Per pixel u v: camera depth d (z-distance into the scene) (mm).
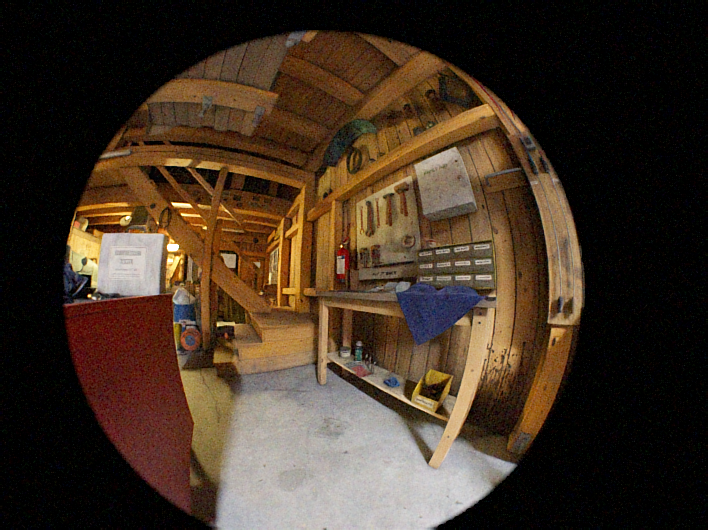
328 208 2180
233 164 1917
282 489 404
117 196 1453
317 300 2501
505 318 607
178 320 2050
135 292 406
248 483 400
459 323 522
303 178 2574
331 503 346
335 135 1685
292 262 3492
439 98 609
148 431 196
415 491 339
